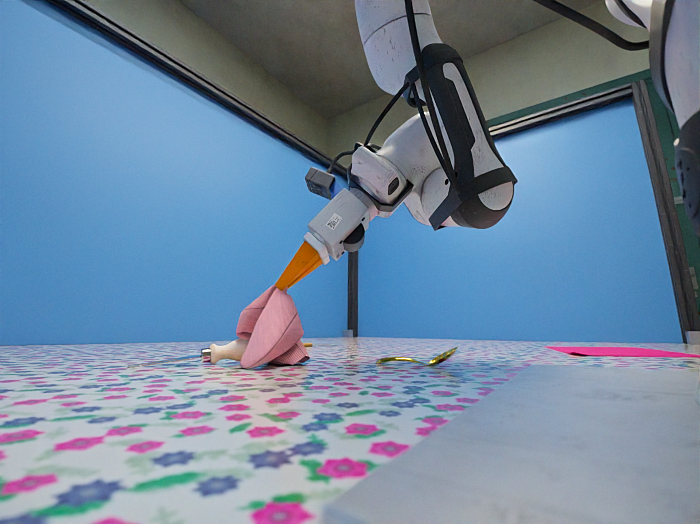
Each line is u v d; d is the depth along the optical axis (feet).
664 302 3.204
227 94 3.826
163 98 3.304
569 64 6.245
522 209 4.195
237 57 7.289
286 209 4.575
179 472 0.363
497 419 0.424
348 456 0.419
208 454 0.418
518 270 4.097
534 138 4.255
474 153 1.358
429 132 1.357
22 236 2.306
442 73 1.343
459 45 7.227
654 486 0.235
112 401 0.689
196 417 0.587
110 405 0.655
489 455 0.303
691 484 0.235
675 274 3.097
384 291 5.233
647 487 0.234
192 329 3.274
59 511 0.275
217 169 3.738
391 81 1.526
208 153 3.666
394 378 1.065
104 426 0.518
